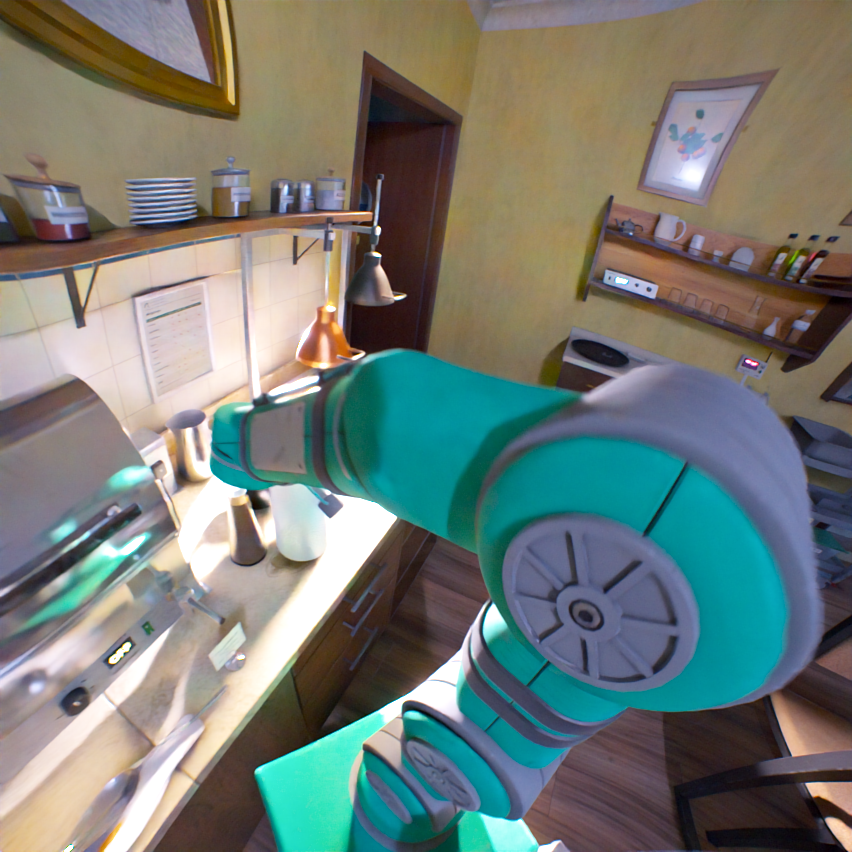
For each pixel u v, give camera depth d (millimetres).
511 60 1815
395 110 2222
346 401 189
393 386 177
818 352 1657
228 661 638
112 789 437
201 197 887
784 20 1432
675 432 82
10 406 452
